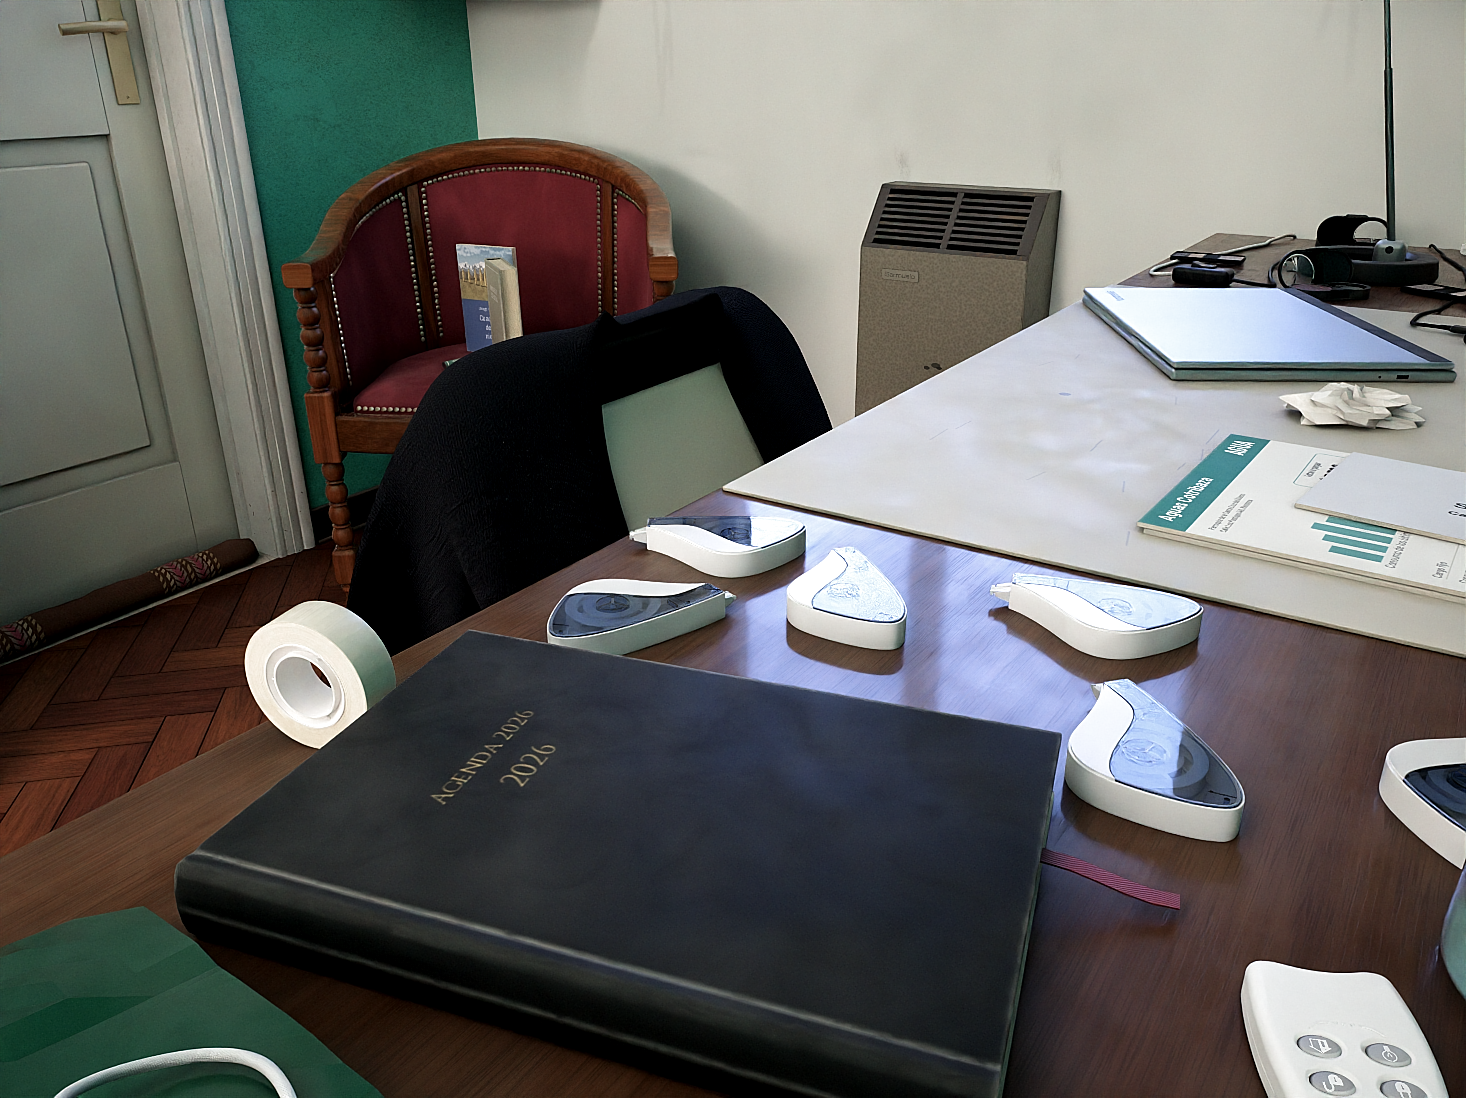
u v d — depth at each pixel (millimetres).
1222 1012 322
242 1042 257
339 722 439
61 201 2034
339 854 345
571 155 2279
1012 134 1964
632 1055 299
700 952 306
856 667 505
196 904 341
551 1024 305
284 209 2277
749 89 2217
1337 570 583
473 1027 319
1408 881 372
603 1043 301
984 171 2012
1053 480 717
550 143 2301
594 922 317
